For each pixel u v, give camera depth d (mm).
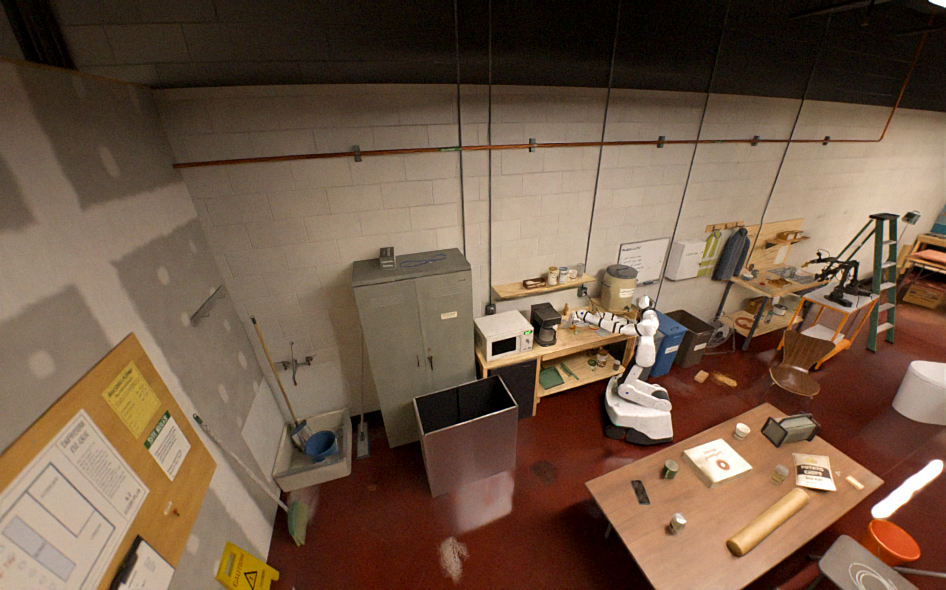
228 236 2226
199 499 1613
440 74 2223
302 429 2985
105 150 1382
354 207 2421
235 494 1982
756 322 4006
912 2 3189
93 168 1304
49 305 1036
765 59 3015
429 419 2755
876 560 1699
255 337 2598
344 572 2126
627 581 2047
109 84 1442
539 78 2443
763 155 3557
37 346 973
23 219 983
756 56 2968
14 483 815
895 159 4511
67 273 1124
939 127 4577
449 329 2629
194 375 1806
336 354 2906
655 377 3812
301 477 2609
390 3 1960
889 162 4488
